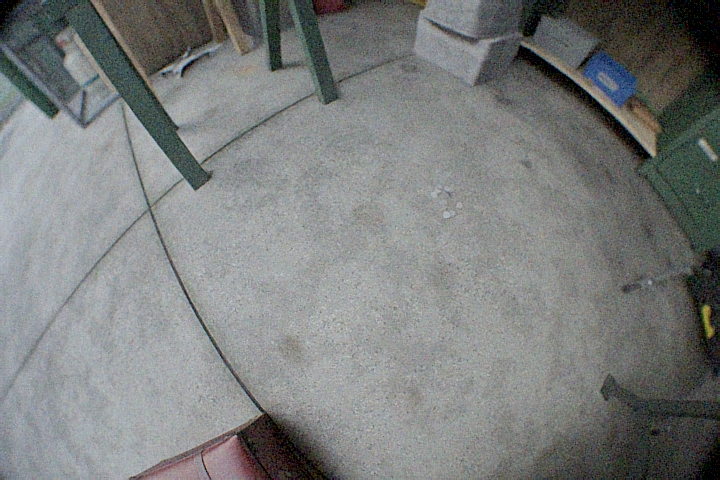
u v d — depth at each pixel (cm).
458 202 62.3
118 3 53.4
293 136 71.6
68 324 52.3
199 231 61.8
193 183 64.3
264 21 60.4
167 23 80.1
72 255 61.0
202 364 50.4
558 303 53.0
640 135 60.3
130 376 48.3
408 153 68.5
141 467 39.5
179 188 67.1
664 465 28.5
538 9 67.8
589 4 59.8
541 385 46.4
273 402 48.0
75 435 39.8
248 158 69.4
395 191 64.1
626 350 46.2
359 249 59.1
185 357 50.9
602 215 61.9
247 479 28.1
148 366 49.6
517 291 54.6
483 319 52.9
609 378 43.3
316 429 46.0
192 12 84.3
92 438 40.4
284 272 57.6
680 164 47.3
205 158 70.6
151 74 97.5
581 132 76.5
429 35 76.8
